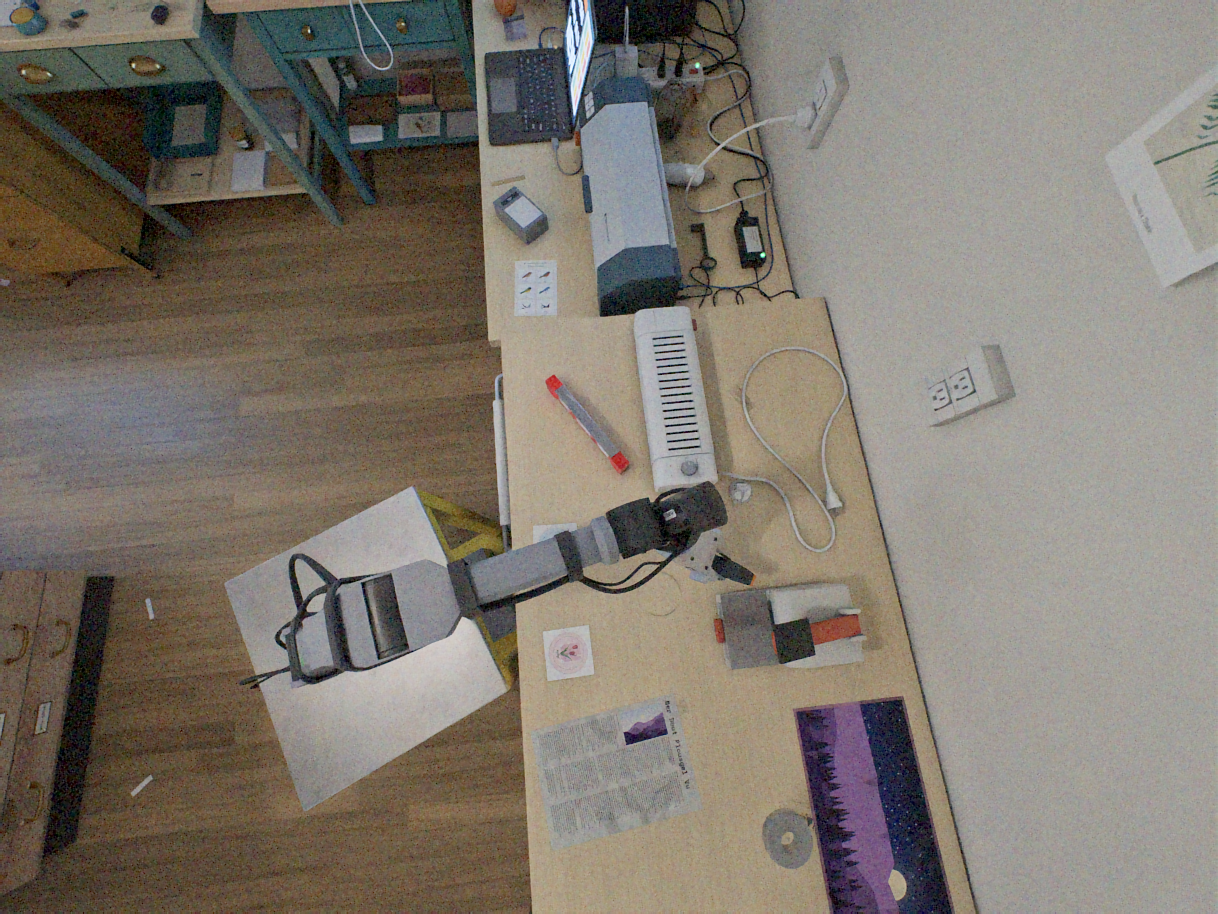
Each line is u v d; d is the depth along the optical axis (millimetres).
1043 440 494
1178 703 398
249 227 1952
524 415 825
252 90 1899
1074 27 425
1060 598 492
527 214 994
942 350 619
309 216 1967
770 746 699
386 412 1755
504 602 451
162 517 1656
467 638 717
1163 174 317
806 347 860
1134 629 426
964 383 558
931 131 601
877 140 704
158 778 1458
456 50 1834
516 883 1395
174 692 1518
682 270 1014
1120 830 456
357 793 1450
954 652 652
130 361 1802
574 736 701
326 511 1664
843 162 795
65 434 1729
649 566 763
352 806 1442
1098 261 425
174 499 1672
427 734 684
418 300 1872
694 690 718
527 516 782
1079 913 507
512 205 999
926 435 664
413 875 1399
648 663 727
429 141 1769
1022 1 469
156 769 1464
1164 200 318
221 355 1809
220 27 1352
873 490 804
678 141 1099
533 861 662
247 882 1393
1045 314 478
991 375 524
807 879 659
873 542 774
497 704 1513
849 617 649
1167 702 406
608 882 657
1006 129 500
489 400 1769
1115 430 425
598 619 742
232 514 1660
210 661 1541
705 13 1199
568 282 1005
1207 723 380
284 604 728
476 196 1995
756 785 687
